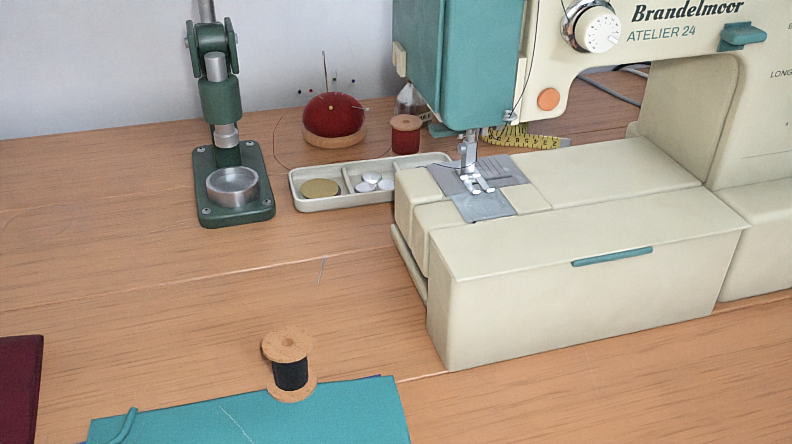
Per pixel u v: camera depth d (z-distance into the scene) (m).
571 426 0.449
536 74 0.417
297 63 0.825
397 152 0.728
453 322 0.457
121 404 0.458
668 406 0.464
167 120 0.817
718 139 0.510
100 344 0.502
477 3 0.380
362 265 0.583
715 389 0.477
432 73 0.413
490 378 0.482
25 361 0.469
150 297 0.545
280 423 0.445
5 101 0.752
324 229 0.624
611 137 0.779
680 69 0.535
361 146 0.753
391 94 0.884
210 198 0.631
